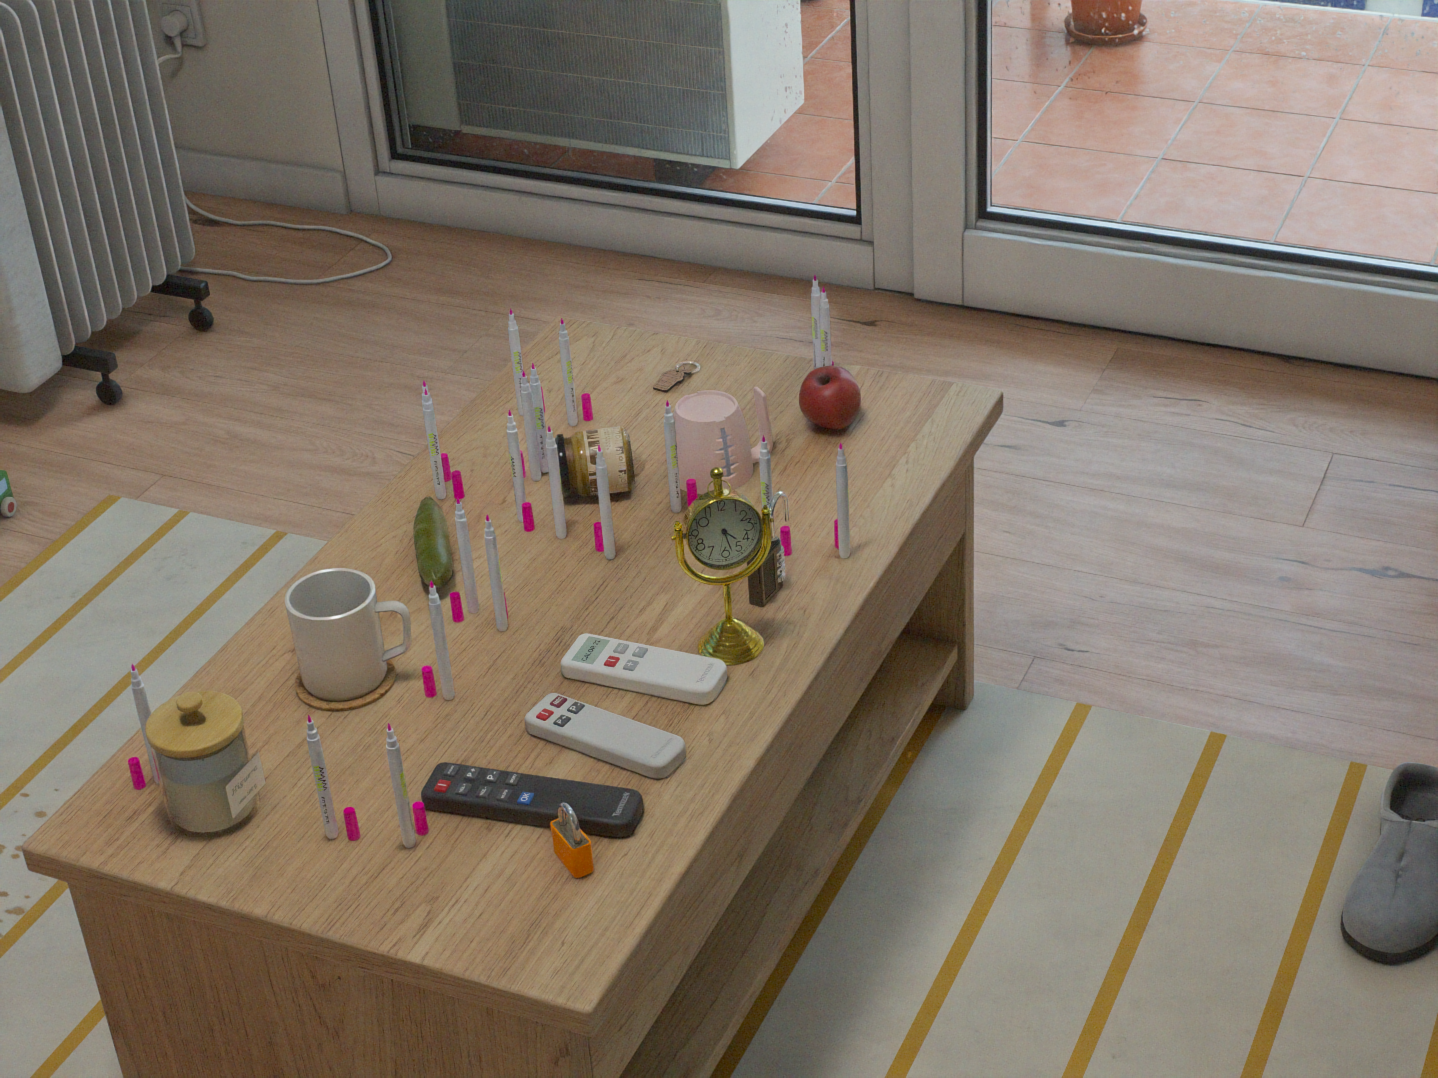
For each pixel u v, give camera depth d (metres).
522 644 2.202
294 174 4.007
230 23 3.906
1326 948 2.390
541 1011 1.819
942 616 2.691
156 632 2.990
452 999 1.879
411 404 3.448
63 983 2.461
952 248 3.532
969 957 2.412
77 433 3.438
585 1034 1.812
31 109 3.278
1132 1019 2.325
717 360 2.632
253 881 1.945
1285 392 3.324
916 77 3.404
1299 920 2.426
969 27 3.349
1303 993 2.339
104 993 2.090
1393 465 3.149
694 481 2.367
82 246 3.435
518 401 2.546
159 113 3.545
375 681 2.143
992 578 2.986
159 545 3.161
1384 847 2.417
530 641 2.205
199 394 3.513
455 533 2.368
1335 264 3.323
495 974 1.836
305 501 3.242
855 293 3.652
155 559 3.132
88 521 3.222
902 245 3.590
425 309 3.696
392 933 1.882
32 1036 2.398
